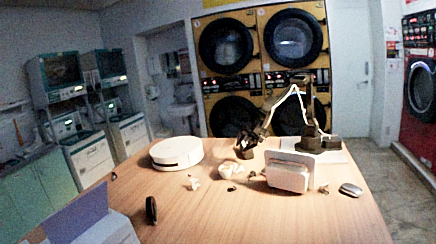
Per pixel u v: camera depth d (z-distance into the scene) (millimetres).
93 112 2712
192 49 2601
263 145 1361
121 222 572
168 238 682
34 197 1491
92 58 2419
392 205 1421
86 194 468
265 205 792
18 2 1500
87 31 2682
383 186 1700
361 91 2658
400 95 2122
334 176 880
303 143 1155
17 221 1263
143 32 2807
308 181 810
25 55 1779
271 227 671
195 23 2479
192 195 934
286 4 2077
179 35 2947
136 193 995
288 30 2789
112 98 3029
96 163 2214
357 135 2871
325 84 2221
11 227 1188
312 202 749
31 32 1810
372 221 565
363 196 698
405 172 1777
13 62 1636
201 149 1288
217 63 2536
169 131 3333
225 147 1423
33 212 1449
